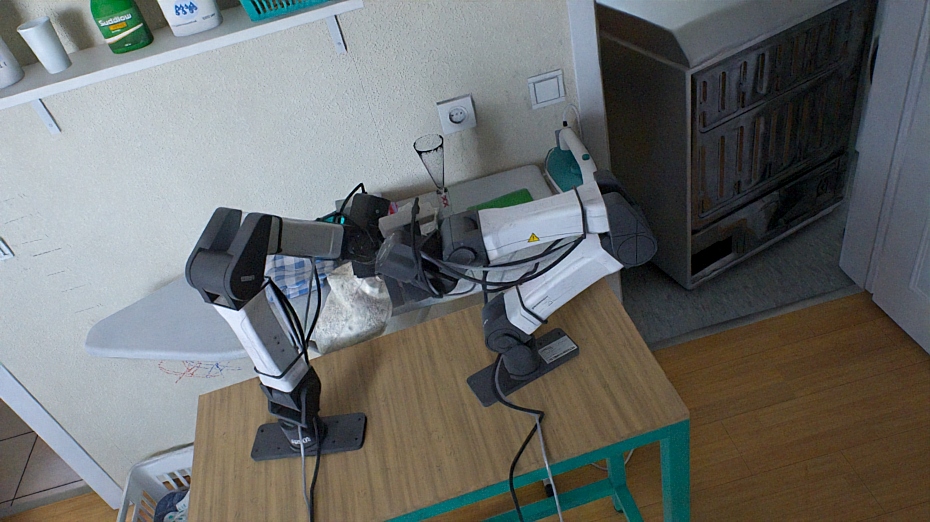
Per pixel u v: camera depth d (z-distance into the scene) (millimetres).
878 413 1957
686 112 1975
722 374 2167
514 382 1182
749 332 2269
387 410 1208
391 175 1701
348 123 1597
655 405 1100
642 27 2003
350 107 1575
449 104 1600
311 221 1100
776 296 2360
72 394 1949
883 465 1841
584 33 1557
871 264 2232
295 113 1560
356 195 1227
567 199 990
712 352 2239
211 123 1540
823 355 2141
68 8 1348
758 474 1896
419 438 1148
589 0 1512
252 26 1278
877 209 2100
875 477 1822
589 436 1082
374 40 1491
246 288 952
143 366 1932
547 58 1587
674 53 1926
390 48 1508
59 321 1790
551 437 1096
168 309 1574
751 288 2411
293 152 1617
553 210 983
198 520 1118
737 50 1938
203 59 1452
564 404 1138
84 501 2324
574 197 989
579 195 990
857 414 1968
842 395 2023
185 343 1470
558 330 1252
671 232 2339
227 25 1314
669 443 1117
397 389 1240
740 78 2023
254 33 1281
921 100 1785
